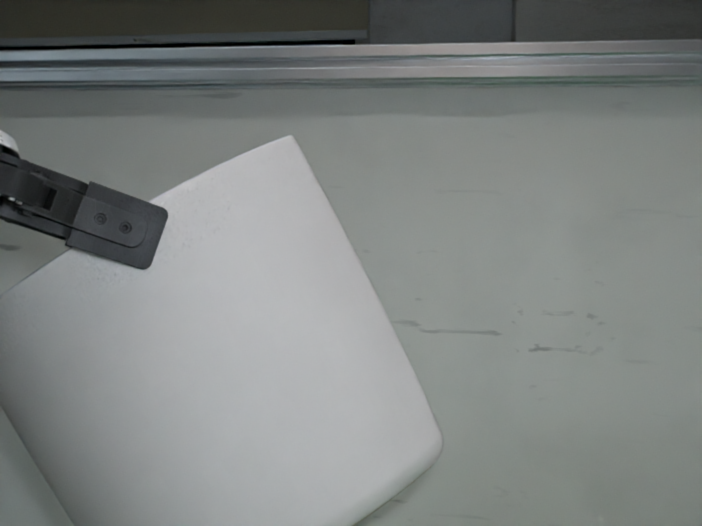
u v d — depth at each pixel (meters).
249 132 0.707
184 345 0.390
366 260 0.684
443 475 0.671
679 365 0.642
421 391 0.431
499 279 0.667
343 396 0.404
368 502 0.401
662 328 0.646
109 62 0.694
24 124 0.741
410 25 2.276
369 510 0.404
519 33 1.876
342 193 0.691
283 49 0.665
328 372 0.404
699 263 0.641
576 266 0.654
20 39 2.458
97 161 0.727
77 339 0.396
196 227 0.395
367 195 0.686
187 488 0.394
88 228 0.366
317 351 0.403
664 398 0.644
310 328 0.404
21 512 0.730
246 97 0.708
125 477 0.403
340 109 0.693
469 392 0.669
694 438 0.638
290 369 0.397
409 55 0.648
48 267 0.395
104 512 0.418
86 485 0.419
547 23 1.865
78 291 0.393
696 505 0.636
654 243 0.649
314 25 2.306
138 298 0.390
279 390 0.395
